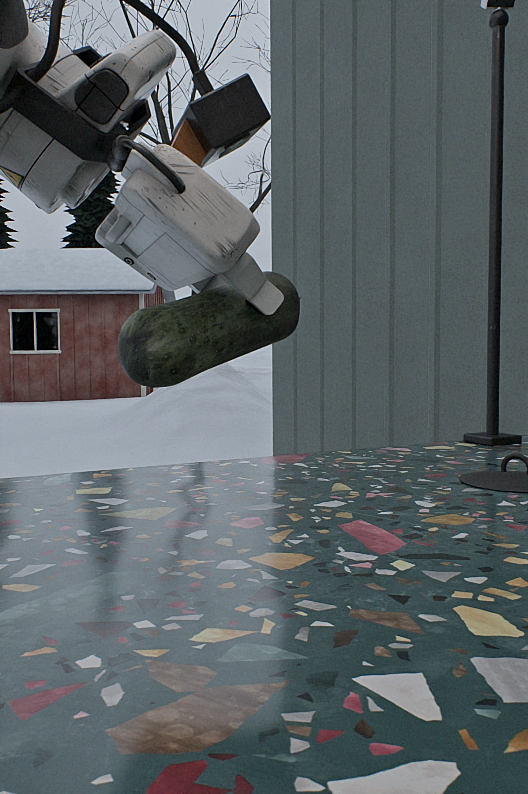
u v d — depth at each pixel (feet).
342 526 1.799
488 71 5.801
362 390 7.816
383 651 1.056
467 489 2.259
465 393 6.241
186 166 1.225
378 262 7.438
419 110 6.708
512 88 5.602
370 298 7.604
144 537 1.706
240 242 1.253
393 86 7.062
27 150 1.329
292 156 9.136
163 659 1.033
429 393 6.668
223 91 1.438
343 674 0.982
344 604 1.251
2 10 1.085
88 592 1.321
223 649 1.067
